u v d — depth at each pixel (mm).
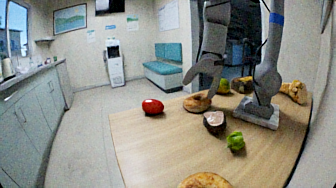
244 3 3533
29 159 488
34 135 684
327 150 52
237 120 331
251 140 248
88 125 1498
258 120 292
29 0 892
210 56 325
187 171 200
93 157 1003
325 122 97
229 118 345
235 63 4479
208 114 298
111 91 2668
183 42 2201
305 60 617
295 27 615
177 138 289
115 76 2775
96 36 2600
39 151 675
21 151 431
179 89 2520
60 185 606
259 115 303
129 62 3202
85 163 914
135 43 3112
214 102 445
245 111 334
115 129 323
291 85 392
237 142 211
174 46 2359
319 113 164
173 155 240
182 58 2347
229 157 217
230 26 4411
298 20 563
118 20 2713
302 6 471
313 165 70
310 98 374
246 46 4565
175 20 2235
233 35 4631
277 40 241
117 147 260
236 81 521
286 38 734
